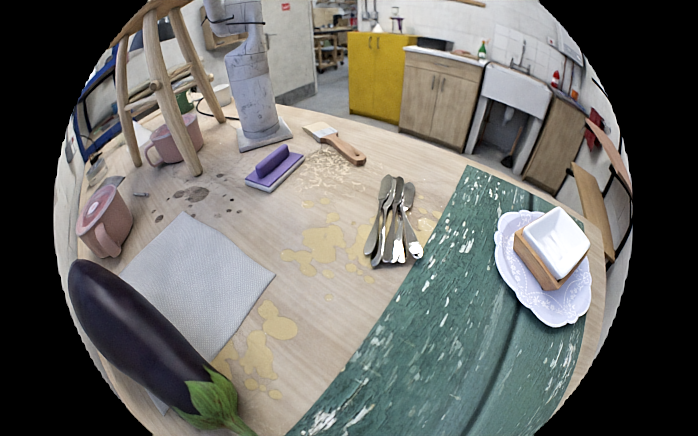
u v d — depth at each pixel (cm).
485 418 14.1
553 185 153.7
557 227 26.3
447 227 31.4
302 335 22.2
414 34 196.9
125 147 62.9
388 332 22.0
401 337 21.5
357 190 37.7
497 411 14.3
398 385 18.1
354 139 49.9
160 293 24.6
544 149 144.0
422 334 21.5
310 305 24.5
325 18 888.4
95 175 45.8
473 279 25.5
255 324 22.9
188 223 33.6
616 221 53.6
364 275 27.0
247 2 28.5
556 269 19.9
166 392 11.4
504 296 23.4
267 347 21.1
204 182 41.4
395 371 19.1
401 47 179.6
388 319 23.0
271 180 38.0
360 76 226.3
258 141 48.6
